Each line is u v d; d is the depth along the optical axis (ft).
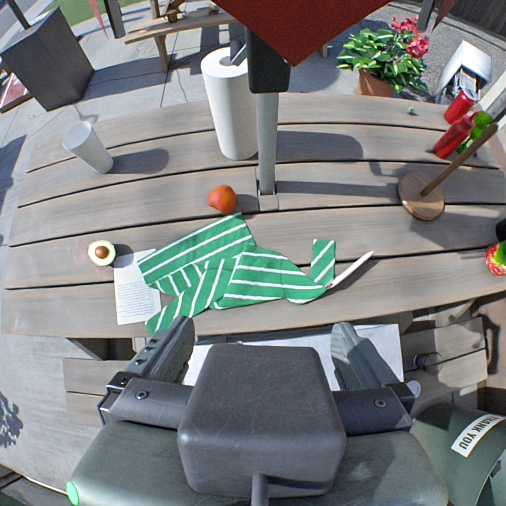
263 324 1.902
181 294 1.892
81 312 1.882
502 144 3.292
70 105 5.637
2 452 3.217
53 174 2.227
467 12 7.502
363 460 0.167
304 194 2.172
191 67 5.877
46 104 5.344
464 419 2.864
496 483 2.241
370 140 2.346
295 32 0.404
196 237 2.049
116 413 0.201
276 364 0.200
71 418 2.519
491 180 2.302
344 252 2.050
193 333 0.536
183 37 6.338
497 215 2.190
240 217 2.097
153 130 2.345
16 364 3.872
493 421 2.376
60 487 3.208
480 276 2.018
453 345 2.859
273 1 0.335
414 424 3.747
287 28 0.393
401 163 2.289
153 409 0.216
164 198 2.147
